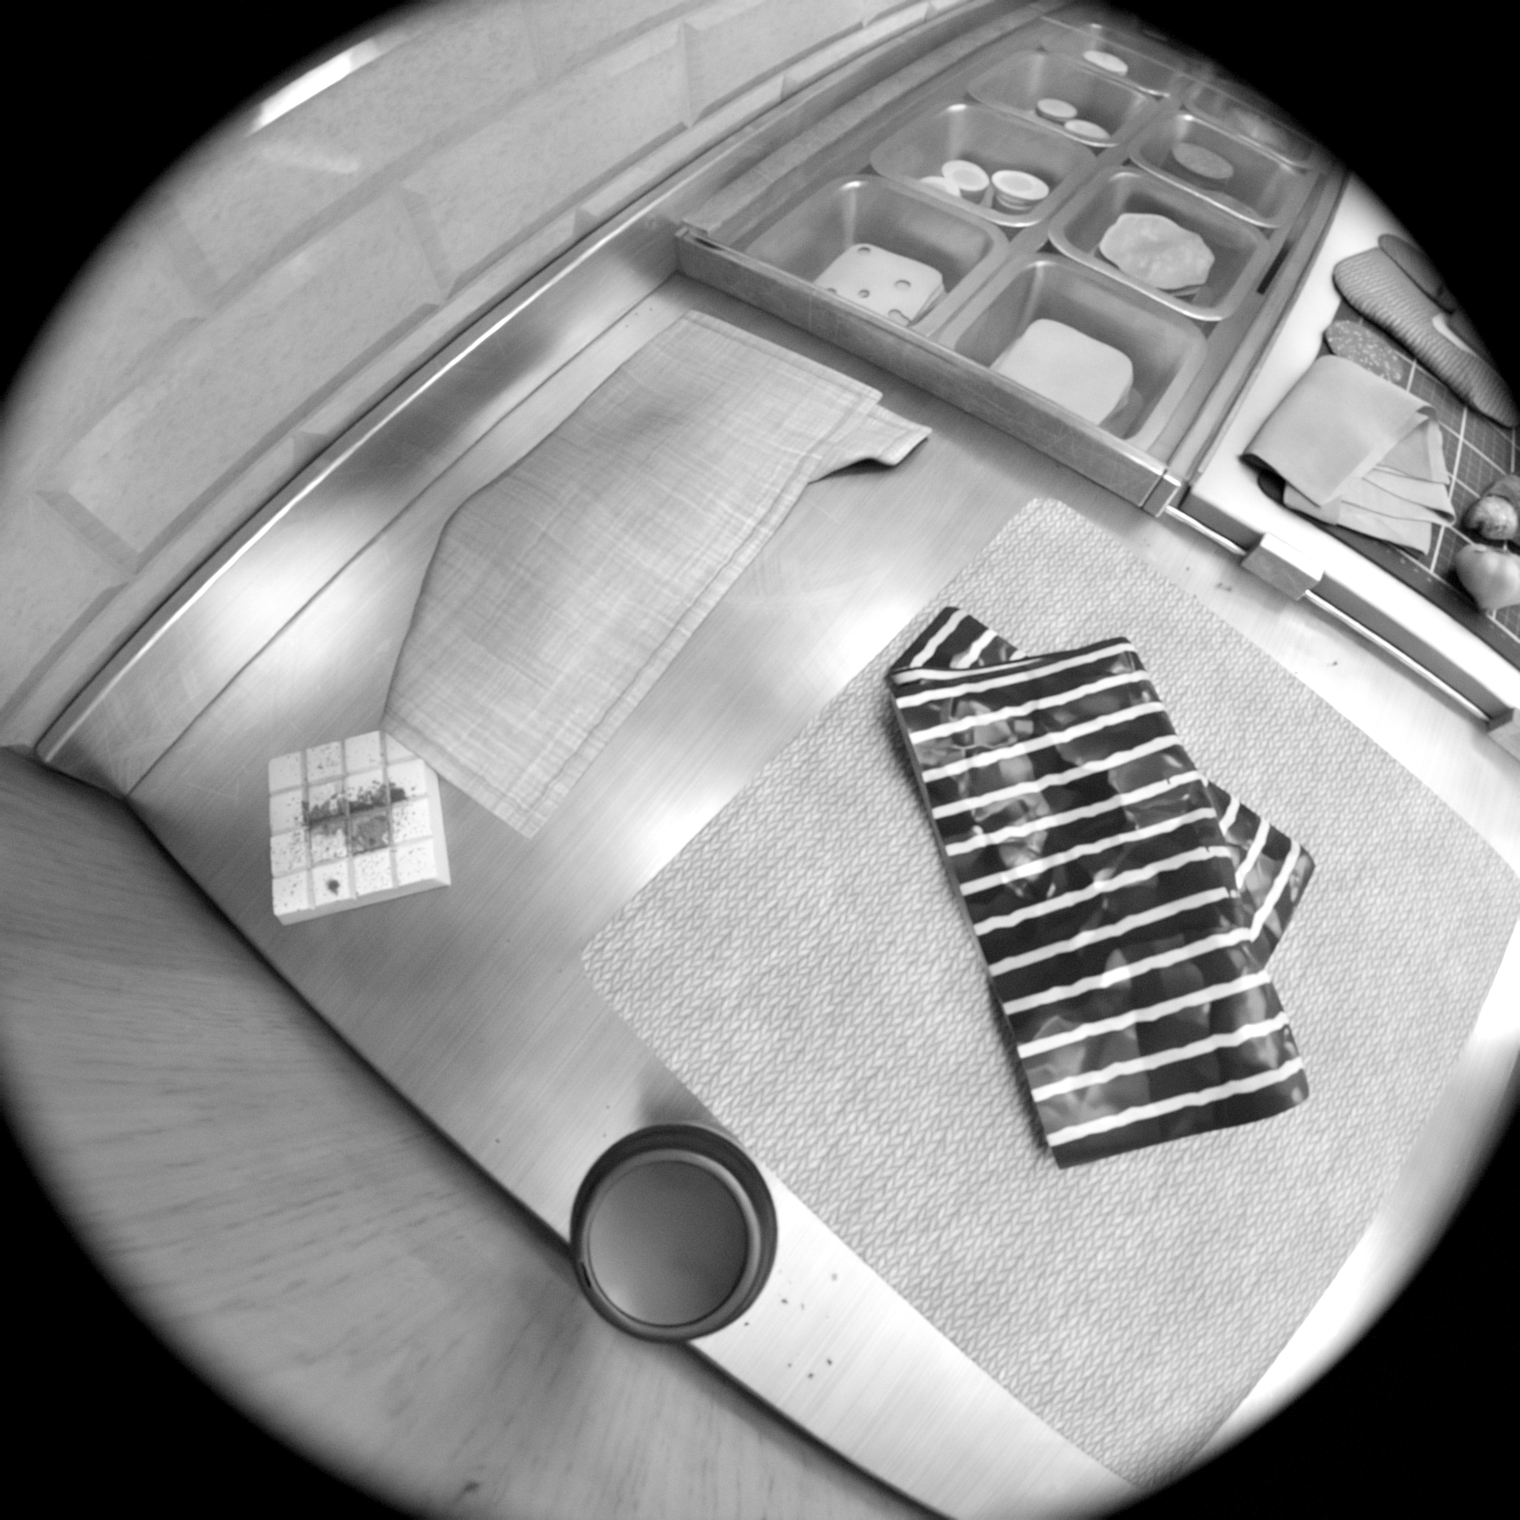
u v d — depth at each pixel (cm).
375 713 38.3
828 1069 31.8
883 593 40.5
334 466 37.0
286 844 34.7
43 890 23.8
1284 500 39.4
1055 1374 27.2
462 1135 31.2
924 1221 29.6
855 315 44.1
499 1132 31.3
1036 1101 29.9
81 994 20.8
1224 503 40.1
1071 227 53.2
